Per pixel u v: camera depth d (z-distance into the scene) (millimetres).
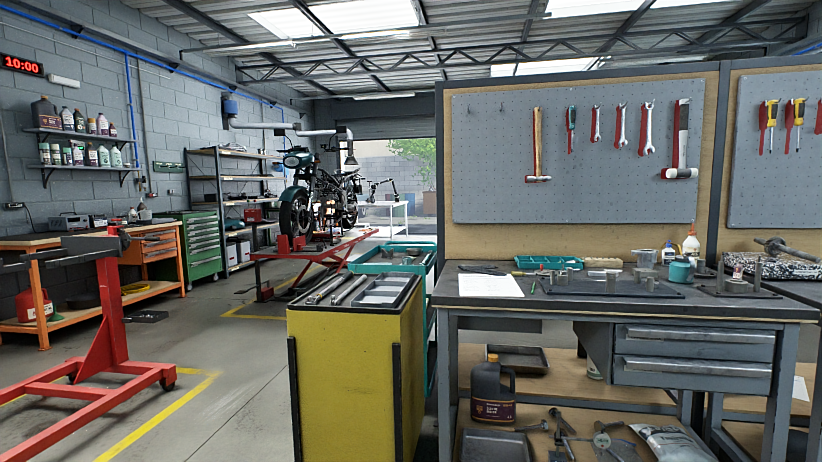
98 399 2085
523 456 1480
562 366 2193
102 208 4033
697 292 1226
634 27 5237
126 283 4307
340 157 9137
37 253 2130
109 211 4109
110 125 4016
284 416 2083
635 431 1590
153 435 1946
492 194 1749
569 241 1731
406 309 1406
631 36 5181
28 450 1644
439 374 1321
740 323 1124
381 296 1483
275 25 5177
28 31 3355
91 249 2252
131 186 4367
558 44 5373
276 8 4445
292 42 4640
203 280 5186
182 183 5112
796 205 1529
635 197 1637
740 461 1466
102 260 2309
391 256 2381
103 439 1923
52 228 3471
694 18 4969
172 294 4532
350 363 1352
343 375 1364
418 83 7909
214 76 5535
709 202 1605
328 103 9029
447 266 1684
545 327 3270
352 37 4437
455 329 1813
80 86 3809
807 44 4673
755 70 1517
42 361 2819
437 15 4766
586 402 1879
